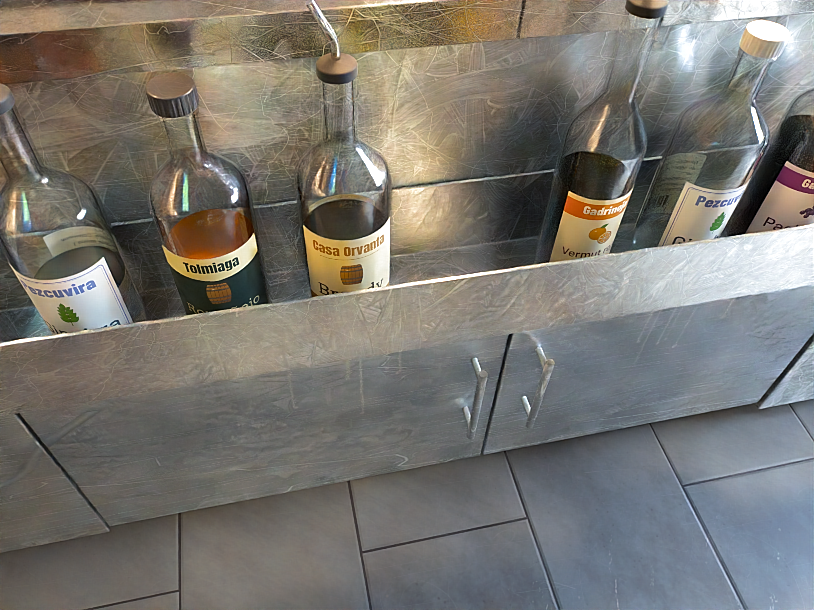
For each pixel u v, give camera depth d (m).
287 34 0.519
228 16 0.499
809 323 1.059
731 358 1.092
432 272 0.741
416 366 0.909
